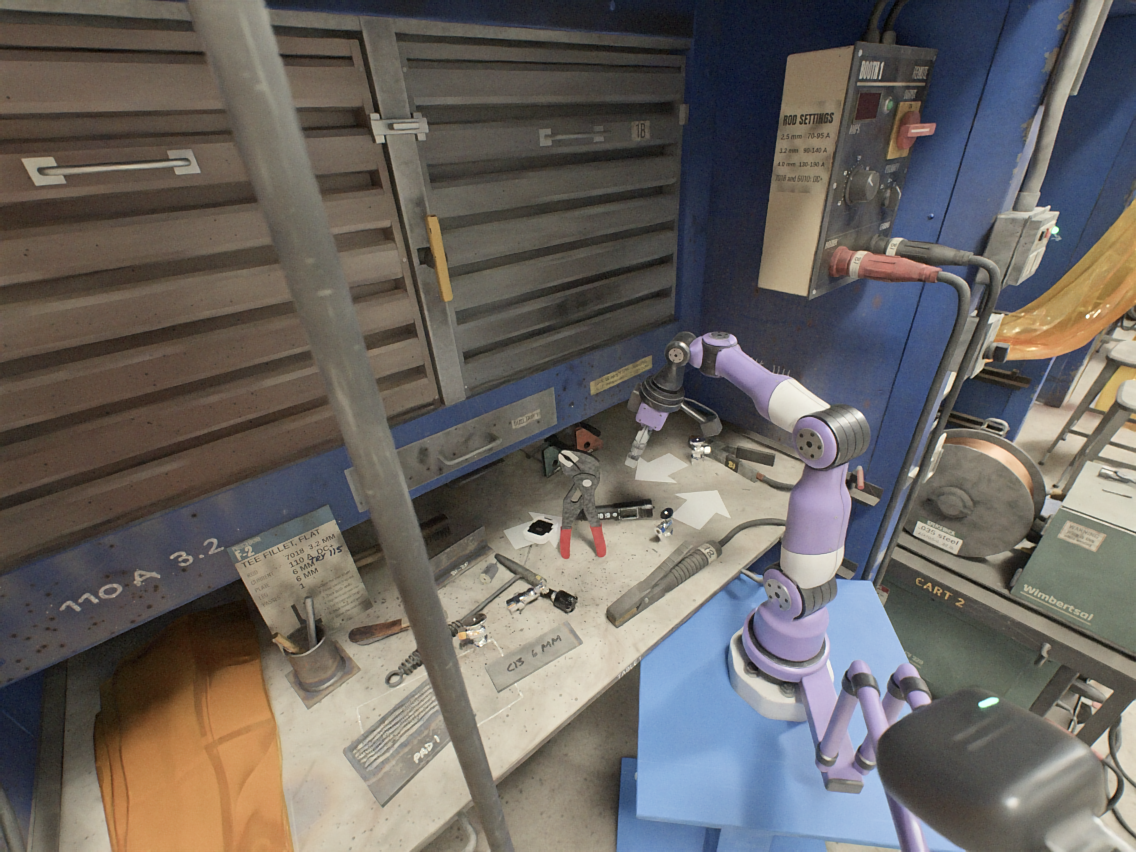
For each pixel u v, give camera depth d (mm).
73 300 562
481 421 960
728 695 770
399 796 636
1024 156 749
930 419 992
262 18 146
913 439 793
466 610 880
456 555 955
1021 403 2045
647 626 833
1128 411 1933
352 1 605
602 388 1150
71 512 631
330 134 655
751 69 979
